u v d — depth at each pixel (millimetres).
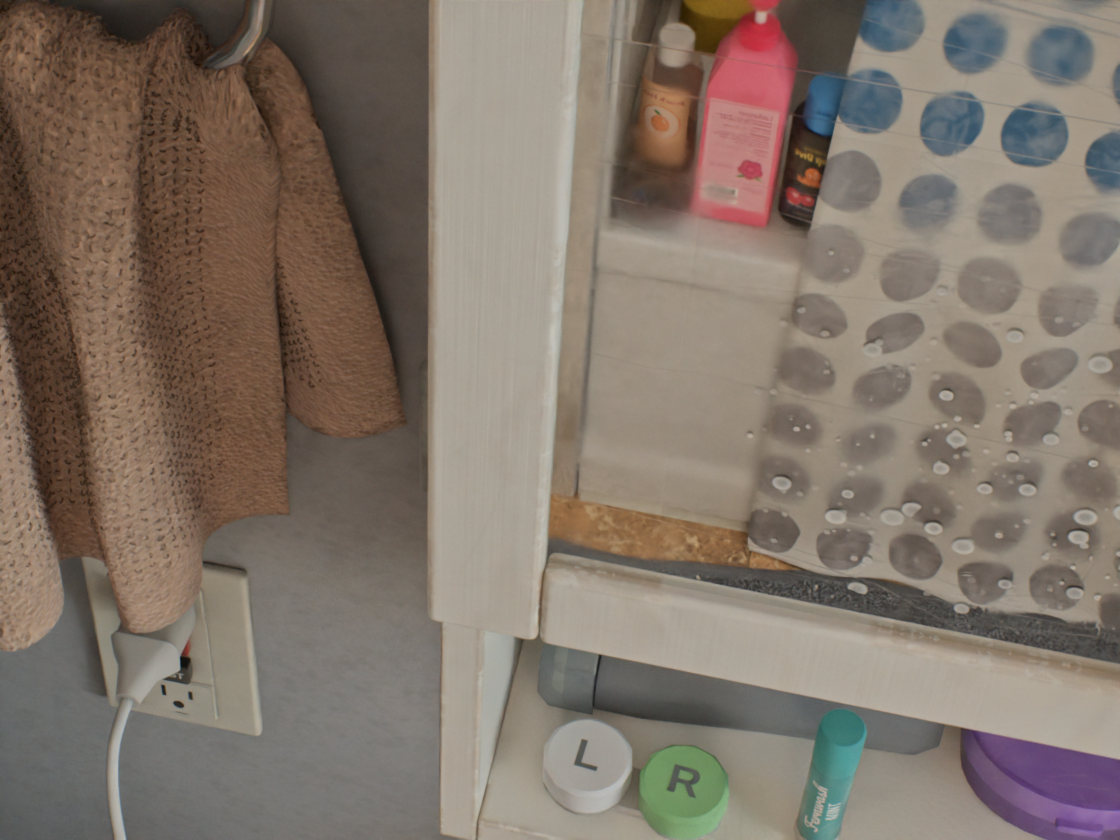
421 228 751
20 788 1089
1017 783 779
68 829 1109
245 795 1049
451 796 784
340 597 916
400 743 988
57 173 668
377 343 764
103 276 683
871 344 557
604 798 786
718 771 790
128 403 726
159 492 764
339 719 984
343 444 843
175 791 1060
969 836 797
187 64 656
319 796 1036
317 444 846
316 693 972
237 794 1050
